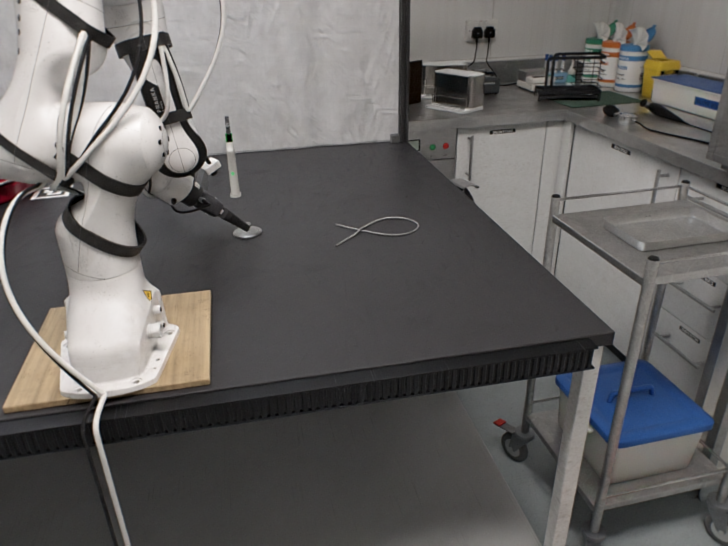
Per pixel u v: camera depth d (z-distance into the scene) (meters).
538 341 1.009
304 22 1.926
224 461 1.654
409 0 1.930
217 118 2.001
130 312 0.920
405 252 1.328
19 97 0.802
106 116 0.818
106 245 0.883
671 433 1.510
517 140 2.429
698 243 1.355
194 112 1.982
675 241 1.334
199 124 2.001
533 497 1.810
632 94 2.603
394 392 0.949
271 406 0.912
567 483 1.194
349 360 0.972
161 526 1.466
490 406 2.182
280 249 1.356
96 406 0.885
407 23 1.960
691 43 2.476
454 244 1.360
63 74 0.822
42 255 1.355
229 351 1.002
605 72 2.740
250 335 1.044
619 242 1.379
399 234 1.407
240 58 1.940
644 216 1.477
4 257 0.817
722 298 1.775
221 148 2.047
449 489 1.550
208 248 1.369
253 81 1.977
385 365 0.960
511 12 2.798
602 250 1.348
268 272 1.256
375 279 1.218
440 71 2.448
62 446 0.867
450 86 2.382
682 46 2.525
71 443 0.867
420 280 1.211
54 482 1.599
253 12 1.885
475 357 0.977
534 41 2.884
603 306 2.361
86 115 0.819
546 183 2.548
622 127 2.104
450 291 1.168
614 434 1.391
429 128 2.278
